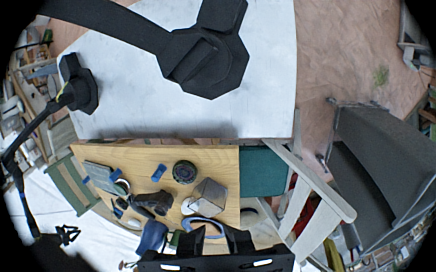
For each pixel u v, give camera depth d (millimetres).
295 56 322
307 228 383
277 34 304
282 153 489
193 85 316
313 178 366
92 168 490
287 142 630
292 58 326
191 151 387
